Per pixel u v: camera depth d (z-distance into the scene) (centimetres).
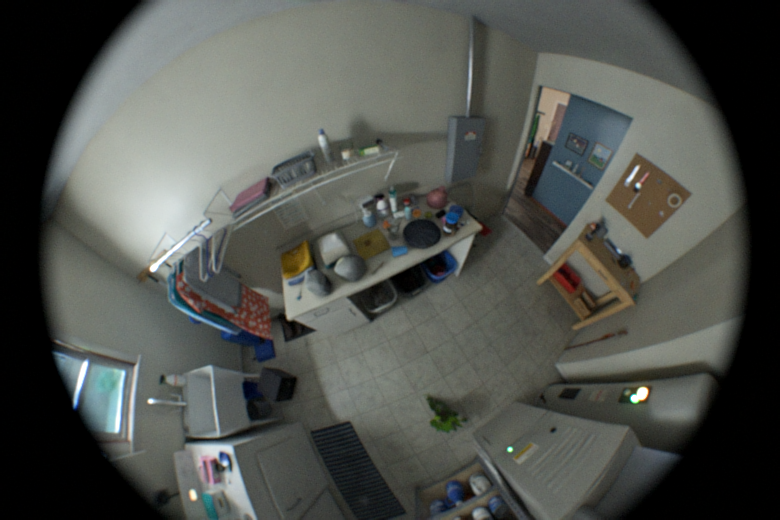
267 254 122.4
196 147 46.1
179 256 72.2
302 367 146.1
